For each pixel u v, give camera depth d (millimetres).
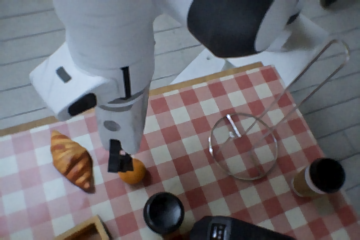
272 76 768
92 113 662
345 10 1981
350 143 1606
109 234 575
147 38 308
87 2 242
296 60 1010
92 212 586
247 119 711
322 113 1652
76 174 578
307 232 631
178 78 1592
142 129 446
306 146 706
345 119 1658
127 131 386
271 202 644
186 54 1671
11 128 662
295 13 888
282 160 684
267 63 988
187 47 1691
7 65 1496
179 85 762
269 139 699
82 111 326
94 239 559
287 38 972
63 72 319
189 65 1632
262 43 273
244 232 459
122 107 365
